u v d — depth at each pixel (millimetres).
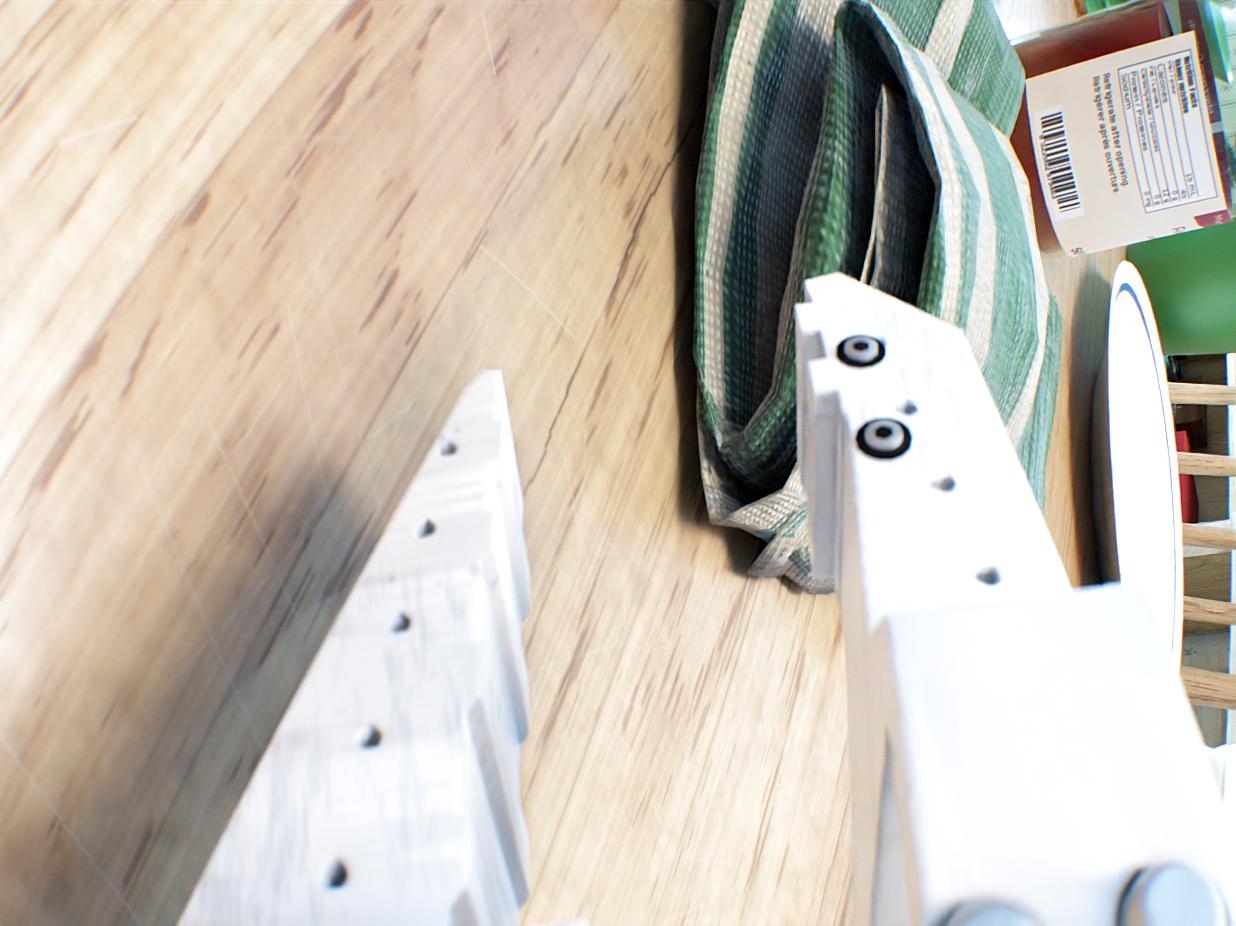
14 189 96
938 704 54
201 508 113
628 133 184
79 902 96
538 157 164
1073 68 342
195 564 112
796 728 213
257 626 118
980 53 248
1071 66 342
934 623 58
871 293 107
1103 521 416
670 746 179
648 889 171
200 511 113
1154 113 322
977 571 75
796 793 211
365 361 134
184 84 114
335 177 132
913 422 89
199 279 115
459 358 148
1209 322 513
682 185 196
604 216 177
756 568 195
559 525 161
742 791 195
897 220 184
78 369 102
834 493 100
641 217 185
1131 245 553
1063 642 56
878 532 79
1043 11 452
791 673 213
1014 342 214
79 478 101
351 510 130
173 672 108
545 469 160
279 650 120
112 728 102
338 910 62
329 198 131
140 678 105
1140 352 493
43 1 99
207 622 113
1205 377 2715
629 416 177
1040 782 50
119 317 106
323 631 125
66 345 101
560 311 166
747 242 198
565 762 158
